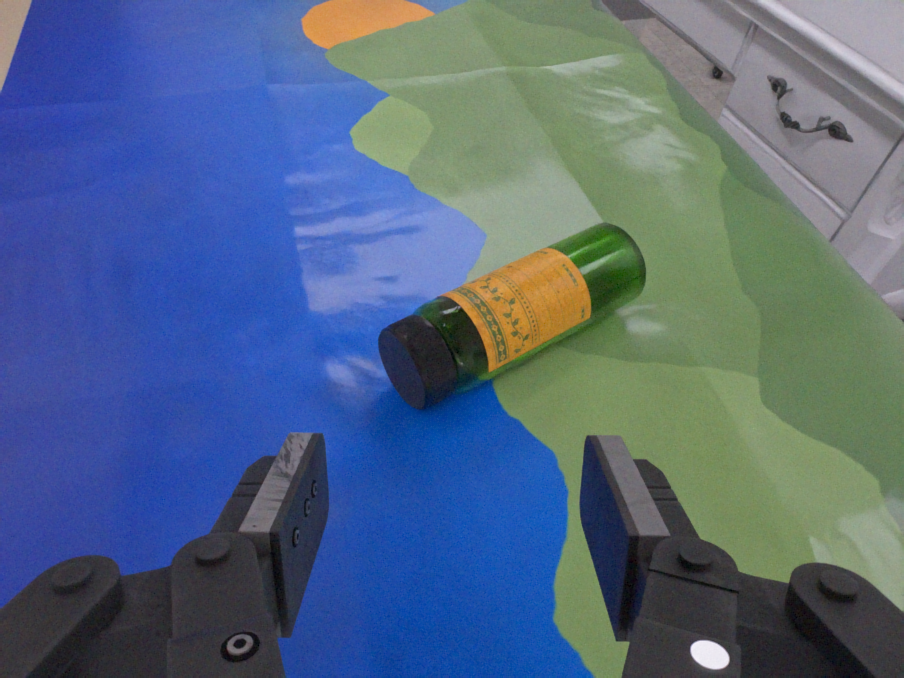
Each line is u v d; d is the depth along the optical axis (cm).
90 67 34.9
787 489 20.9
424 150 32.1
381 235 27.7
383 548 18.8
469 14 42.2
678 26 98.6
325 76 36.0
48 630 8.1
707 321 25.7
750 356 24.5
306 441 13.1
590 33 40.8
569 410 22.6
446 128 33.5
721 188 31.1
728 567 9.3
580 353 24.2
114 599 8.9
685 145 33.2
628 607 10.7
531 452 21.4
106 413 21.0
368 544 18.8
